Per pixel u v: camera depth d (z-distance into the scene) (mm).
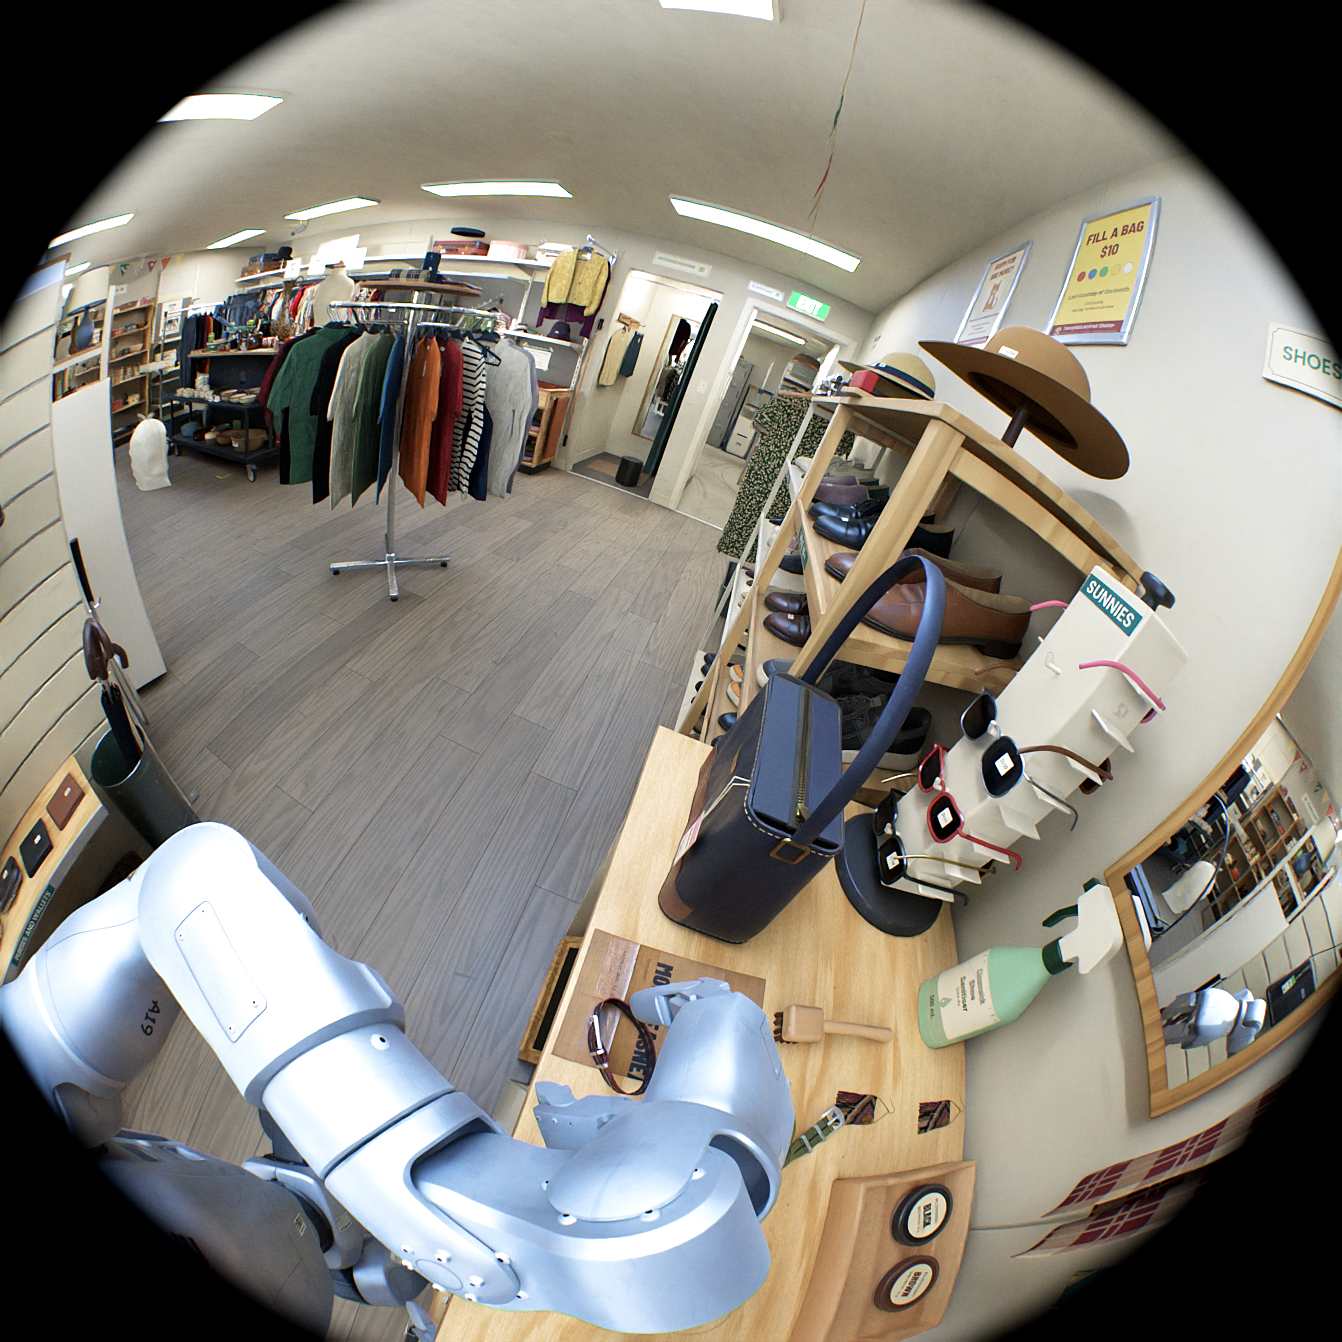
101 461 497
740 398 7724
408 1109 67
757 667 912
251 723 1182
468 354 1265
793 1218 183
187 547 1611
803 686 462
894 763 692
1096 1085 158
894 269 1643
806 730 404
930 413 356
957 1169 188
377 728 1402
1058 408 335
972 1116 266
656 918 405
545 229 2678
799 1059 320
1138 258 225
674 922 407
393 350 1044
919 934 465
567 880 1259
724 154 1047
